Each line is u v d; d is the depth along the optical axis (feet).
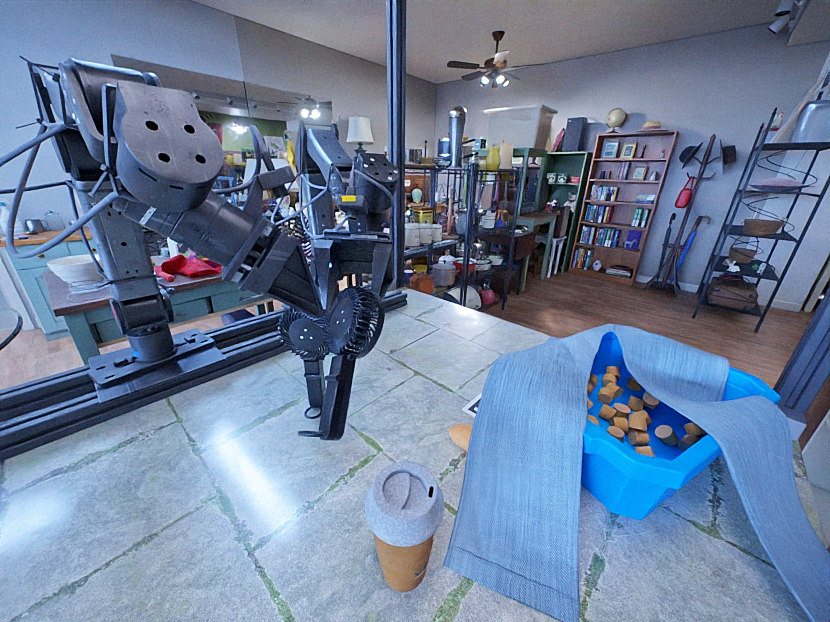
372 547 1.211
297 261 1.157
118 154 0.758
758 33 10.290
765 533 1.112
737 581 1.135
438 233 7.370
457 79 17.098
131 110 0.707
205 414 1.841
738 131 11.150
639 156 13.041
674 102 11.990
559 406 1.407
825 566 1.154
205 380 2.103
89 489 1.401
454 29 11.135
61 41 8.032
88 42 8.357
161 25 9.276
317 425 1.781
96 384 1.830
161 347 2.006
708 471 1.559
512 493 1.328
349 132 14.148
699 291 11.908
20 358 7.626
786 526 1.188
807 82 9.939
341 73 13.720
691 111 11.764
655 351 1.947
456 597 1.074
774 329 10.046
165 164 0.736
